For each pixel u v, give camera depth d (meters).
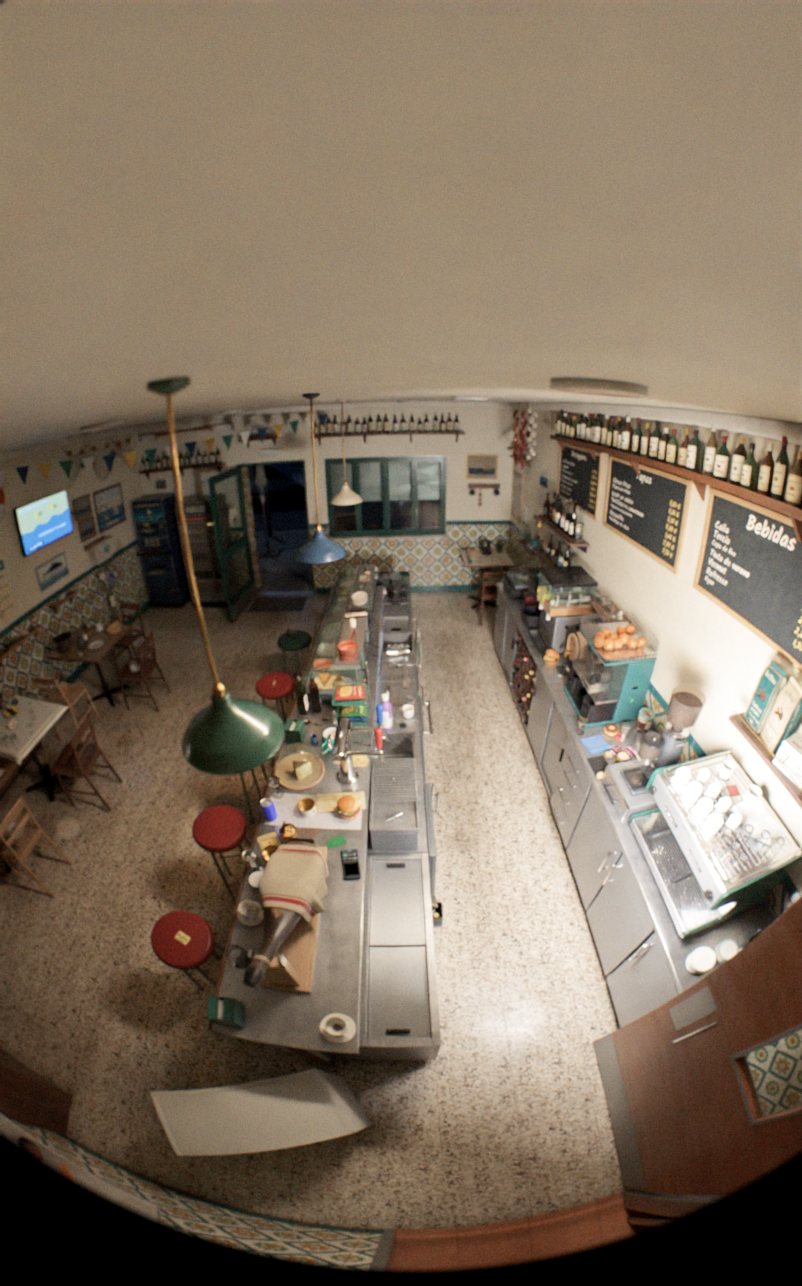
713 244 0.138
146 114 0.056
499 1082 1.068
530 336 0.495
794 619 1.371
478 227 0.175
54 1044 0.671
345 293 0.303
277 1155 0.525
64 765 2.546
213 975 1.621
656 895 1.429
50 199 0.075
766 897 1.158
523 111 0.076
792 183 0.063
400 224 0.173
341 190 0.133
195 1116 0.470
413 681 3.269
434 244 0.201
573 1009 1.452
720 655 1.910
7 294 0.132
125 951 1.587
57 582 4.130
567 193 0.127
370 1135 0.750
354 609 3.403
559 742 2.939
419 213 0.160
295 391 1.814
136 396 0.955
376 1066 1.198
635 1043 0.890
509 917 2.144
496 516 6.580
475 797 3.173
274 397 2.262
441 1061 1.231
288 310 0.342
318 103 0.072
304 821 1.824
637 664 2.478
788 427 1.285
